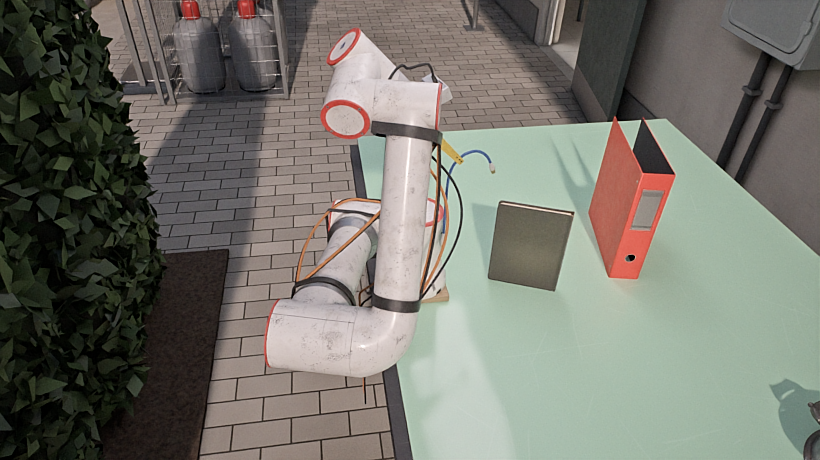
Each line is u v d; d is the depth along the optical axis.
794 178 2.320
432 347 1.260
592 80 3.694
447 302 1.372
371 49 0.944
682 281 1.448
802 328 1.328
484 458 1.053
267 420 1.960
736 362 1.244
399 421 1.114
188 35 3.675
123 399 1.821
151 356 2.144
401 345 0.904
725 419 1.129
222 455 1.855
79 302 1.534
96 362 1.657
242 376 2.104
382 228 0.901
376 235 1.247
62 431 1.332
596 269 1.478
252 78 3.858
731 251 1.548
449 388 1.174
